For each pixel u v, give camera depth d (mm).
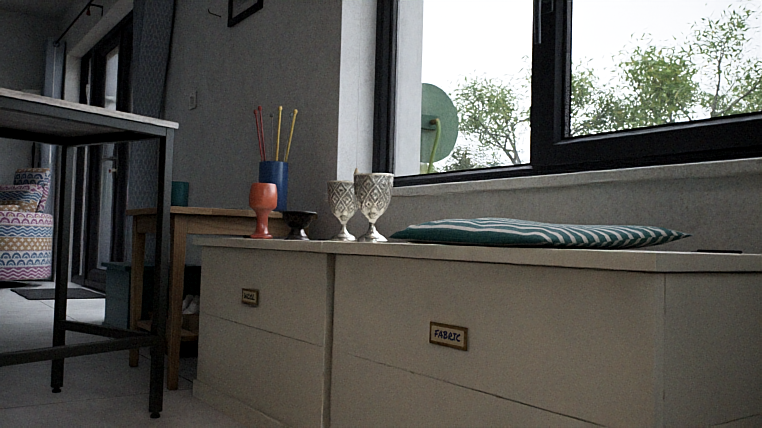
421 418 1127
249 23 2929
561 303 900
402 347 1178
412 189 1887
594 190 1426
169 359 2035
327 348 1399
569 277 892
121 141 1853
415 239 1114
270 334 1595
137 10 3777
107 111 1591
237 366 1740
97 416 1722
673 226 1276
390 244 1183
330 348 1403
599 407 845
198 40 3441
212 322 1891
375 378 1240
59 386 1965
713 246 1212
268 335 1603
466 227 1056
